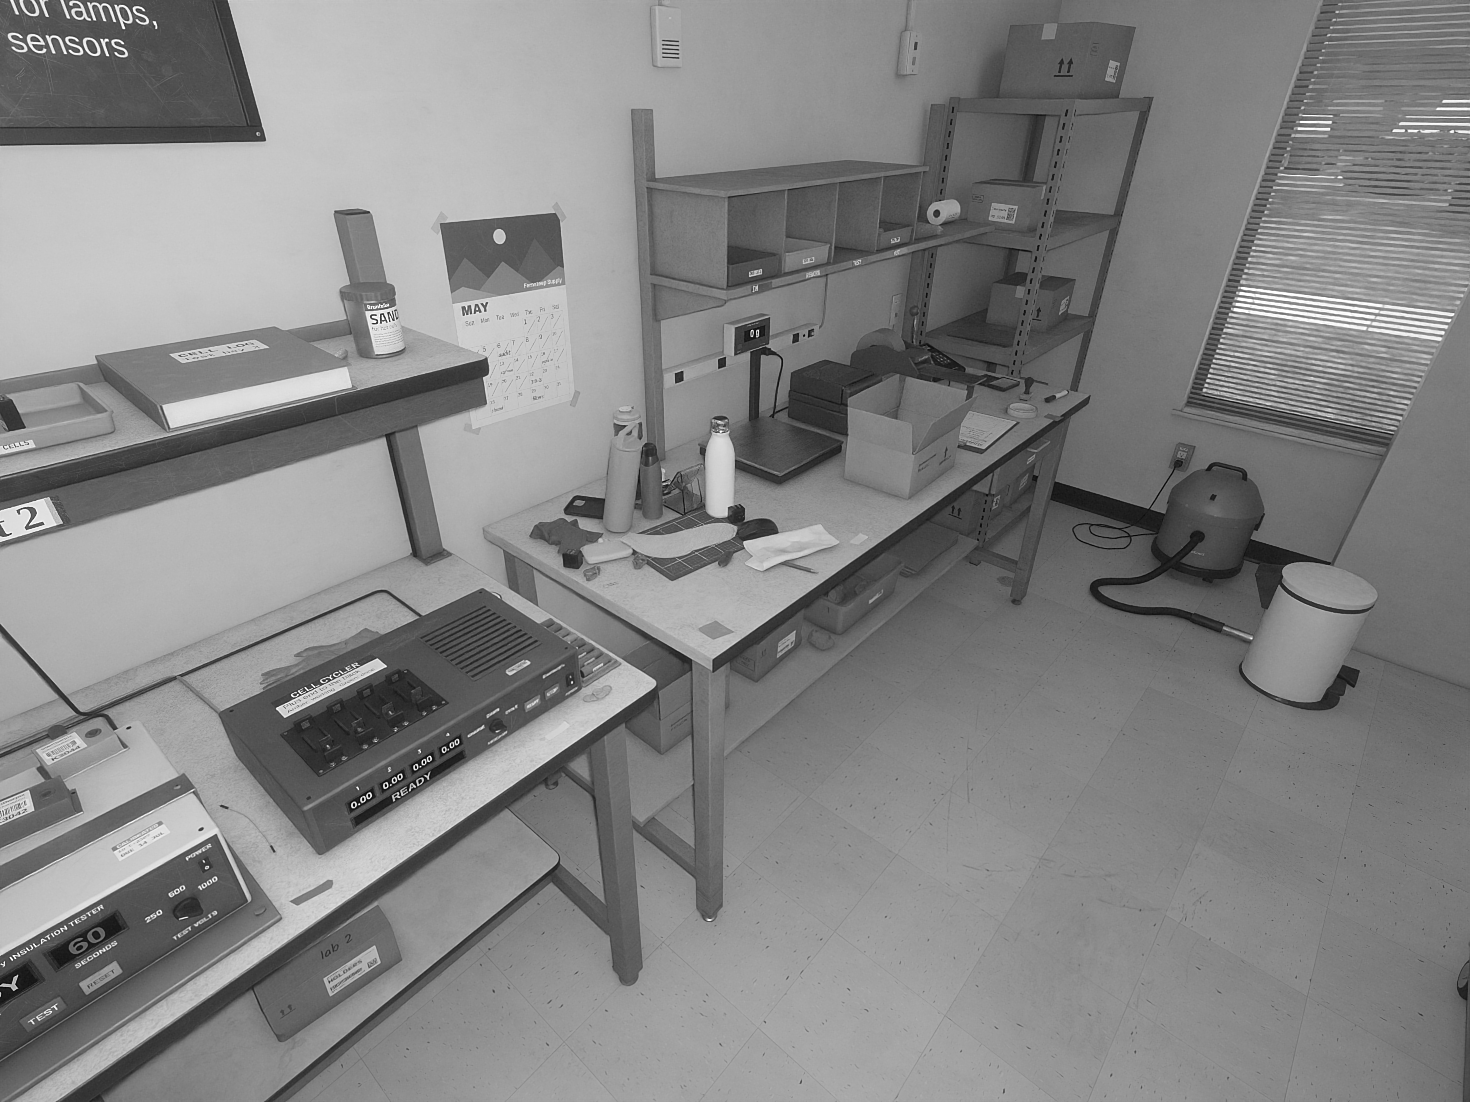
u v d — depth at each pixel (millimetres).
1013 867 2143
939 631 3063
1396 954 1961
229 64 1244
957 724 2617
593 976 1866
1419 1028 1812
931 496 2079
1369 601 2527
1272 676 2737
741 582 1704
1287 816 2317
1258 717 2677
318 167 1387
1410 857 2206
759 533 1848
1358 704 2745
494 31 1538
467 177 1594
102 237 1204
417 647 1330
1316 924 2023
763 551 1788
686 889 2067
